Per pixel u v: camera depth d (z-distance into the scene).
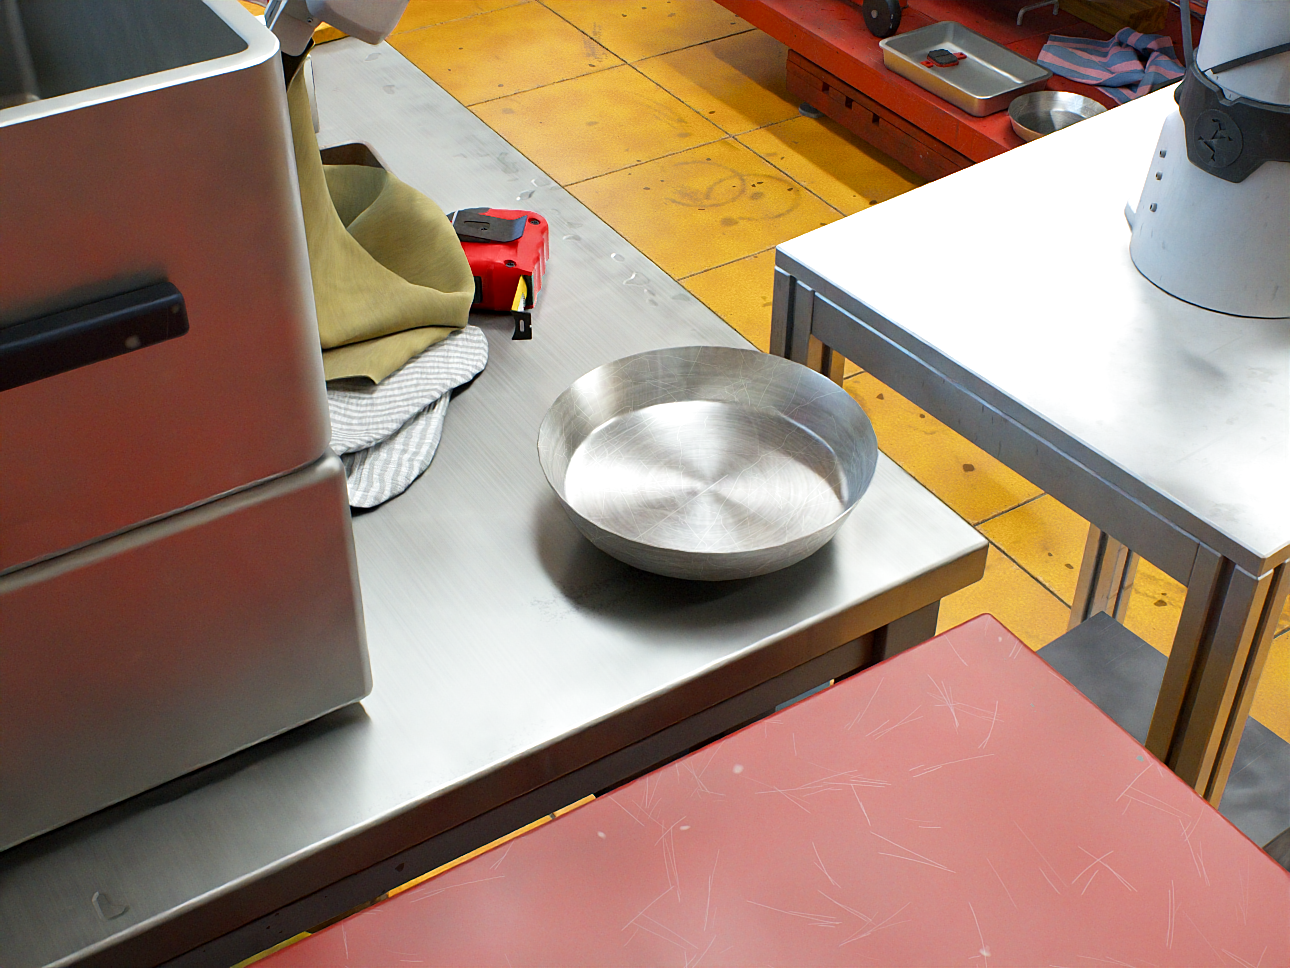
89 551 0.554
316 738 0.658
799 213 2.727
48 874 0.607
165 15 0.567
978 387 1.062
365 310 0.854
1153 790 0.640
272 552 0.594
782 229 2.687
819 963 0.579
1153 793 0.639
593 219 0.967
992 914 0.595
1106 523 1.019
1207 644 0.997
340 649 0.637
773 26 2.873
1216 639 0.979
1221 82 1.056
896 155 2.813
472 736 0.660
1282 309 1.107
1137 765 0.650
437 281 0.875
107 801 0.614
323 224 0.848
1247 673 1.004
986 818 0.629
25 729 0.576
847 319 1.146
